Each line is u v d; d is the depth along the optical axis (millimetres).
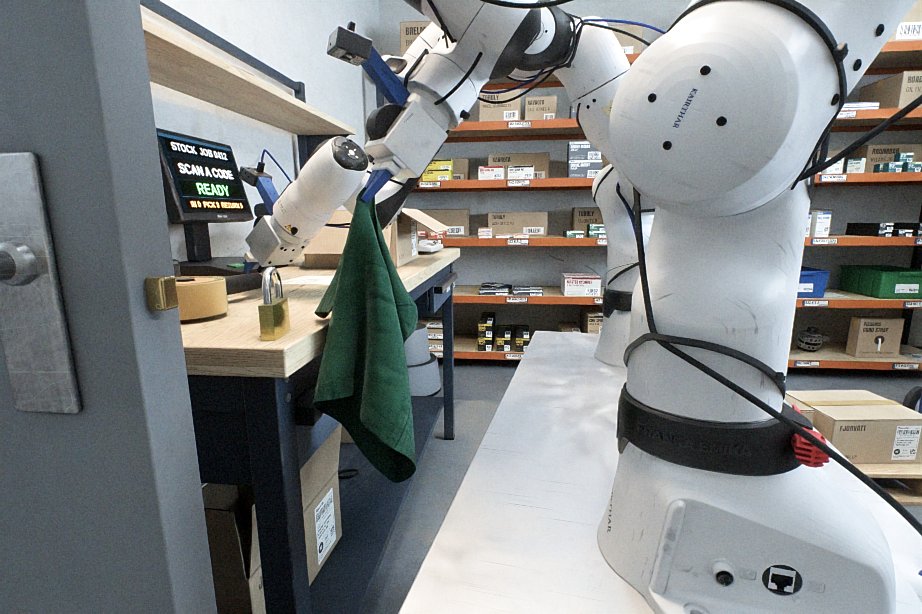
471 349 3397
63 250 274
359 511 1422
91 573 319
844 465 278
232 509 1317
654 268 384
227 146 1433
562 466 555
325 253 1319
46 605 329
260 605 931
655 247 397
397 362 632
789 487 332
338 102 2709
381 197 890
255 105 1574
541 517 461
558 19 735
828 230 2951
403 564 1490
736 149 243
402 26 3015
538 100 3097
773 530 325
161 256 300
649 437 360
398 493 1513
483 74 630
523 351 3325
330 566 1200
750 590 337
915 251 3319
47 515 314
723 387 329
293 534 644
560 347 1053
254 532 880
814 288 3040
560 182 3048
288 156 2132
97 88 254
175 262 921
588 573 389
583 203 3557
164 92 1383
